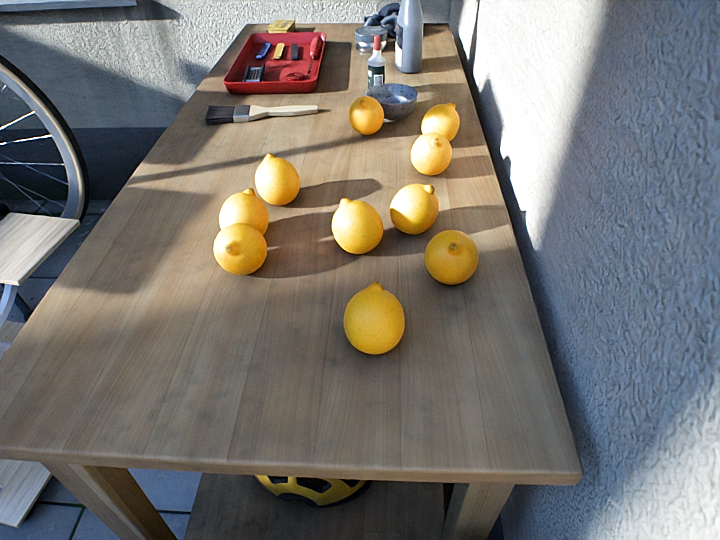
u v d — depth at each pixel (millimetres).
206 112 970
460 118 933
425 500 970
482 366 505
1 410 470
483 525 595
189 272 618
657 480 350
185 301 580
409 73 1105
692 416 313
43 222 1148
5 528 1114
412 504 964
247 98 1017
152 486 1195
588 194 488
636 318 390
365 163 811
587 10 491
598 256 463
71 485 573
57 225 1138
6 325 1215
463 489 547
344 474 434
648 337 371
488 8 976
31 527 1117
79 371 505
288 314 562
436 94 1019
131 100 1815
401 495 978
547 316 604
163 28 1634
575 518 497
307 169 800
